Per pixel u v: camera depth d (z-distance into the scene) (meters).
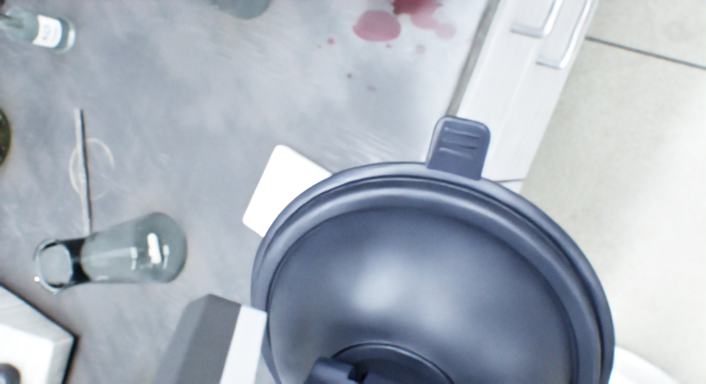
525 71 0.749
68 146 0.545
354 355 0.078
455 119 0.078
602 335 0.084
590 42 1.168
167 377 0.053
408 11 0.395
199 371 0.054
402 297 0.076
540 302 0.078
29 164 0.570
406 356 0.076
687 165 1.105
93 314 0.541
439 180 0.082
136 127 0.508
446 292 0.075
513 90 0.731
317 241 0.086
